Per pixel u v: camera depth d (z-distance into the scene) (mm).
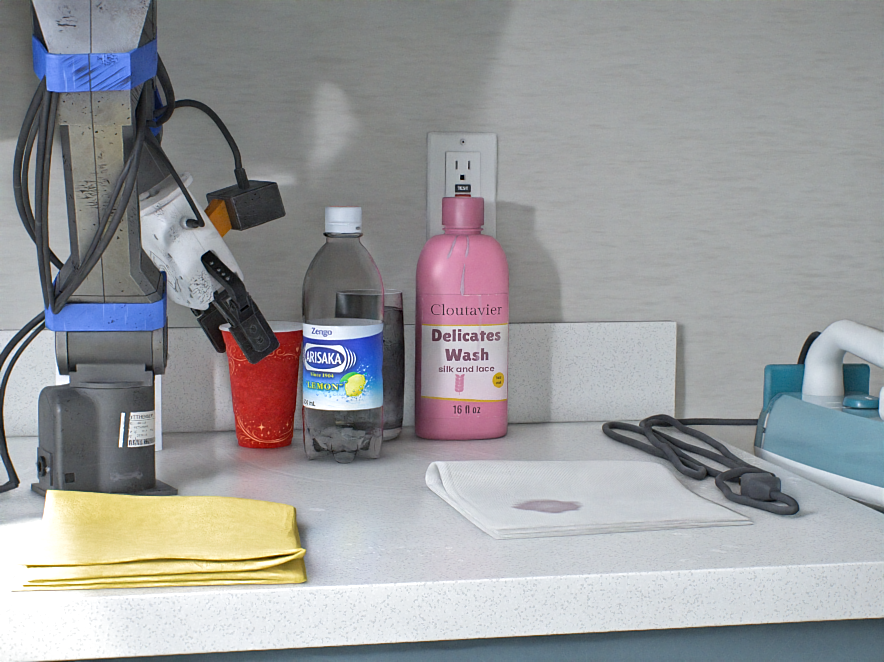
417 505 1319
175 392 1643
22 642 1036
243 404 1559
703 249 1758
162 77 1419
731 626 1154
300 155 1663
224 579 1076
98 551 1103
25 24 1598
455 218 1605
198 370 1646
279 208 1536
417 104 1682
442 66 1683
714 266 1763
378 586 1079
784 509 1286
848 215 1788
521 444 1597
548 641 1128
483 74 1693
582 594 1107
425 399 1615
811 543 1202
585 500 1321
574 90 1714
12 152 1607
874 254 1798
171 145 1637
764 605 1135
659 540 1207
